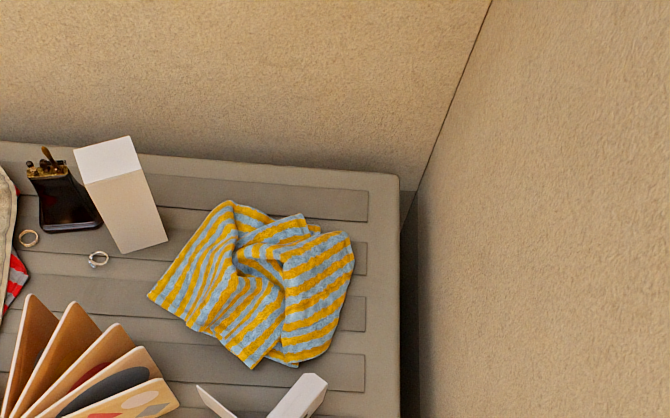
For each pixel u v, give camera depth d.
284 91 0.707
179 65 0.680
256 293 0.636
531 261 0.441
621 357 0.316
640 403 0.298
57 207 0.668
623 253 0.321
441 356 0.679
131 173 0.568
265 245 0.623
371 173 0.748
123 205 0.606
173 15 0.618
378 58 0.655
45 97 0.742
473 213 0.594
